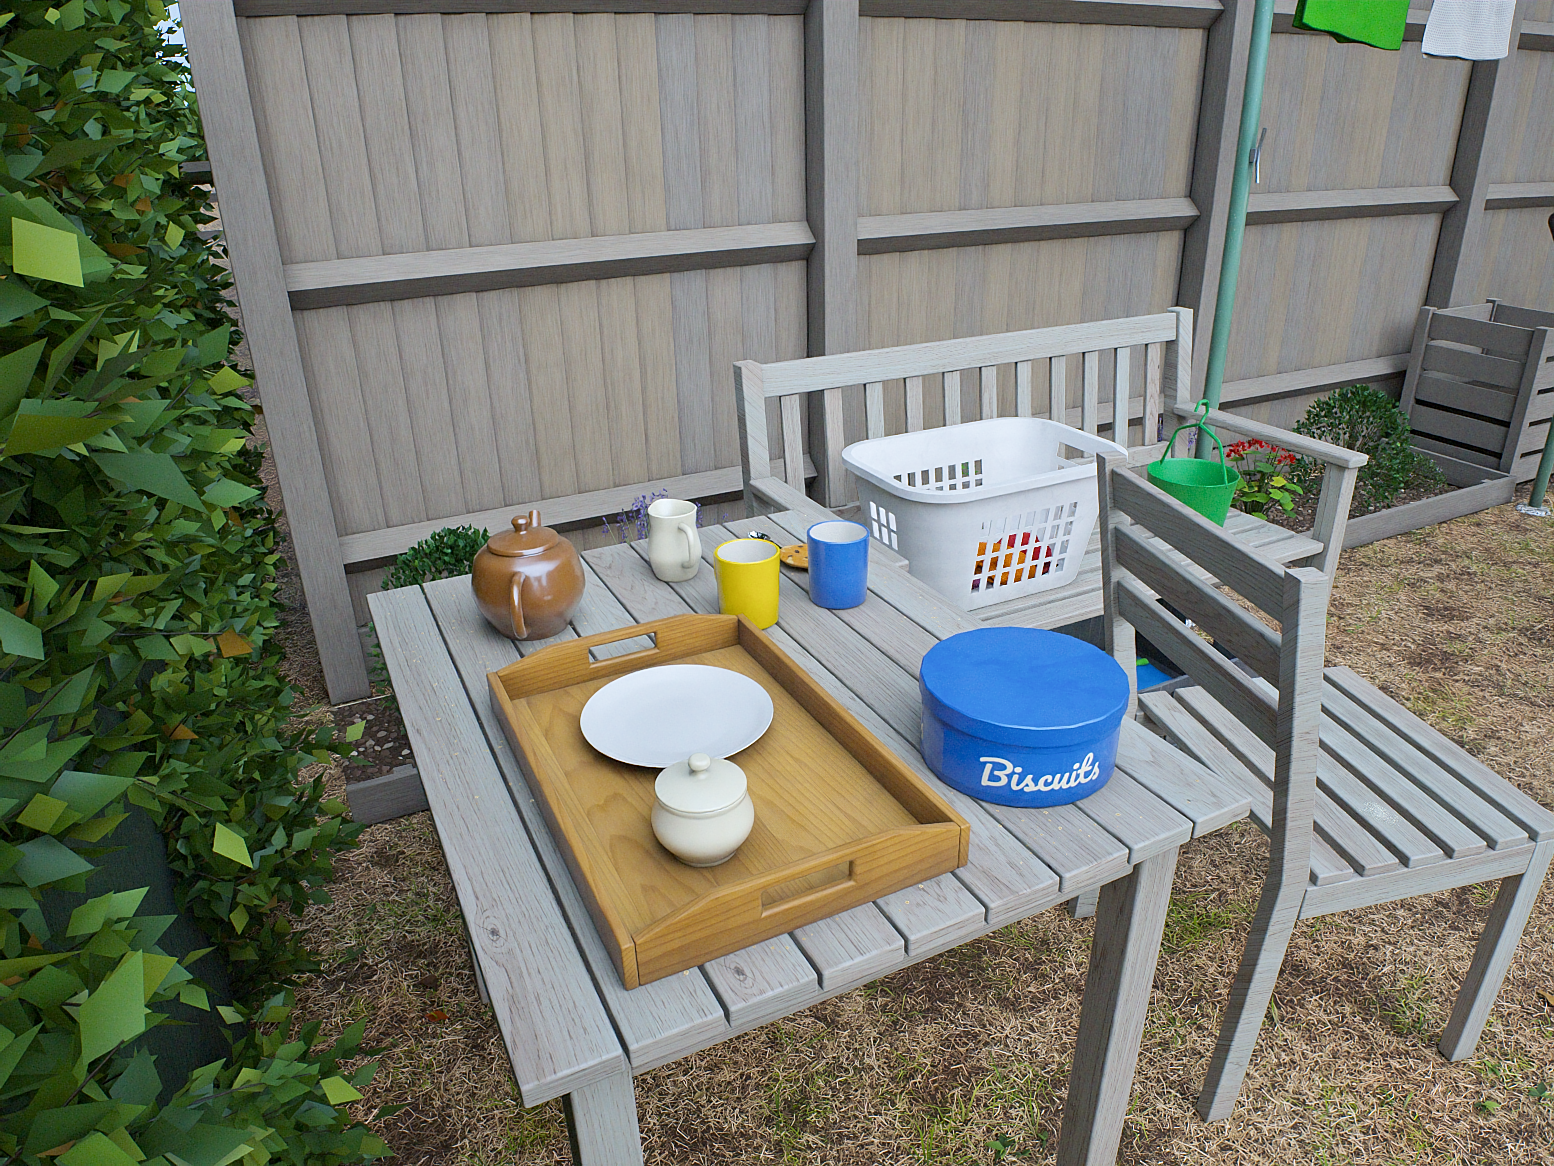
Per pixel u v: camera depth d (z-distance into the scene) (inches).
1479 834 52.27
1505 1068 58.35
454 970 68.49
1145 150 123.67
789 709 43.39
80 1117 13.77
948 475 91.06
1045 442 86.07
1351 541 128.60
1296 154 134.76
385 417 96.49
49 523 33.15
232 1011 46.53
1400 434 132.68
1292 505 131.64
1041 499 75.03
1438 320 148.74
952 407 89.37
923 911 32.70
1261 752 59.08
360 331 92.76
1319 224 141.60
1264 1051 60.63
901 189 111.36
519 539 49.17
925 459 84.26
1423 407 153.77
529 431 103.00
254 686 54.24
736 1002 29.50
